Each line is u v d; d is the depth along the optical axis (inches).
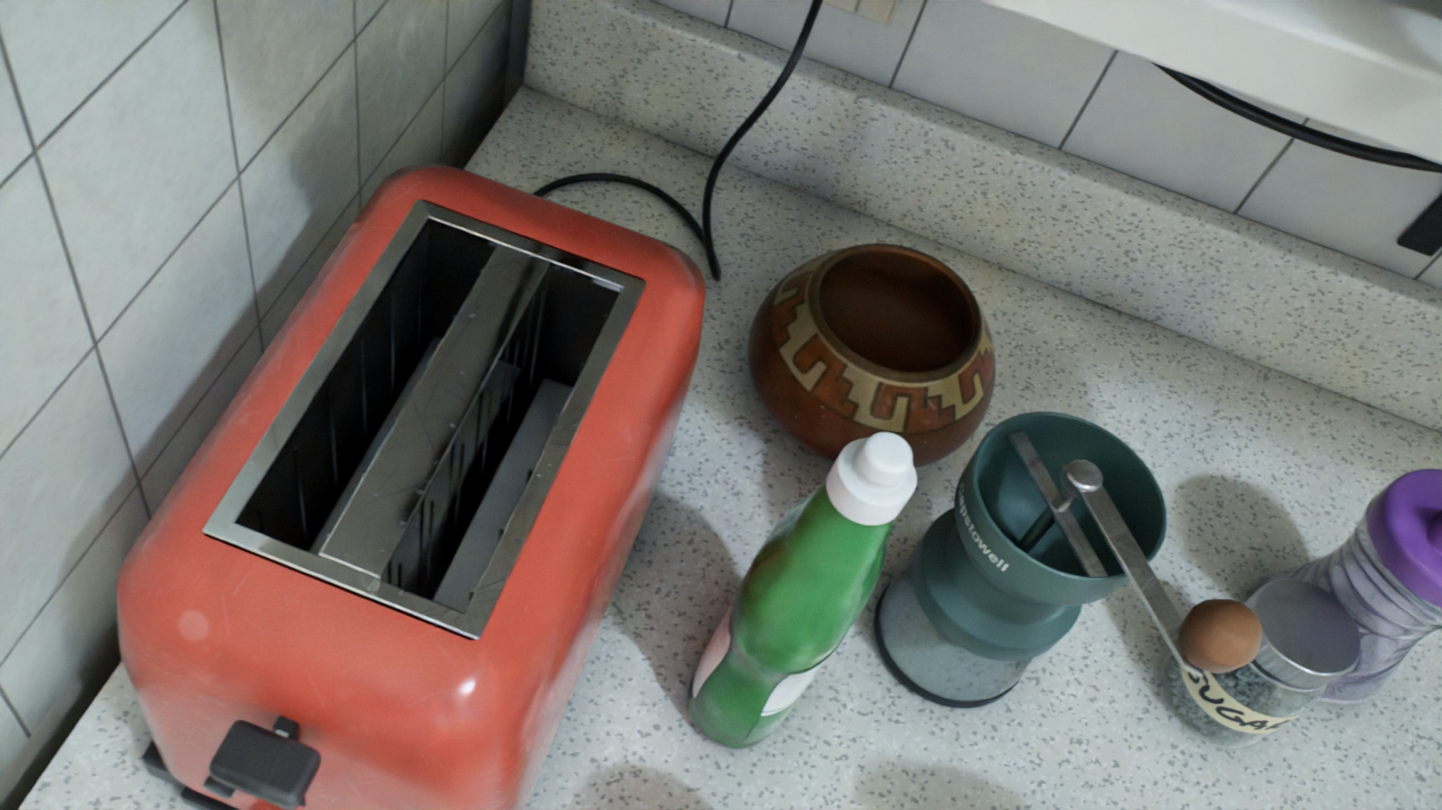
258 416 19.35
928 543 24.77
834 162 32.93
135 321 21.56
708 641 26.47
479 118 35.35
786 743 25.45
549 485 19.29
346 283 20.98
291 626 17.56
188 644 17.69
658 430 21.83
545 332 23.31
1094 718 26.61
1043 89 30.02
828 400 27.16
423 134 31.46
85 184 18.57
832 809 24.82
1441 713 27.72
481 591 18.17
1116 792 25.76
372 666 17.38
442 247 22.47
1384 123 11.10
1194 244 30.71
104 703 24.18
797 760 25.28
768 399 28.28
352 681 17.40
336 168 27.14
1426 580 23.77
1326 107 11.19
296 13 22.65
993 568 22.17
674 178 33.81
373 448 22.79
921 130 31.19
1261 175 29.58
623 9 31.89
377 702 17.39
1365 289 29.88
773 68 31.47
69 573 22.92
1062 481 21.90
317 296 21.00
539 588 18.41
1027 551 23.74
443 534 21.54
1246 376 32.46
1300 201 29.70
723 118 33.21
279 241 25.85
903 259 29.42
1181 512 29.83
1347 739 27.08
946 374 26.91
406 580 19.95
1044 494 22.71
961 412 27.47
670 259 22.17
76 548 22.80
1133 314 32.99
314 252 27.83
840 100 31.42
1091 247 31.91
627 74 33.31
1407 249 29.60
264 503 19.24
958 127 30.99
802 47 26.08
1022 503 24.41
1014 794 25.46
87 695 25.83
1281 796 26.16
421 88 30.06
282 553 18.11
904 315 30.99
